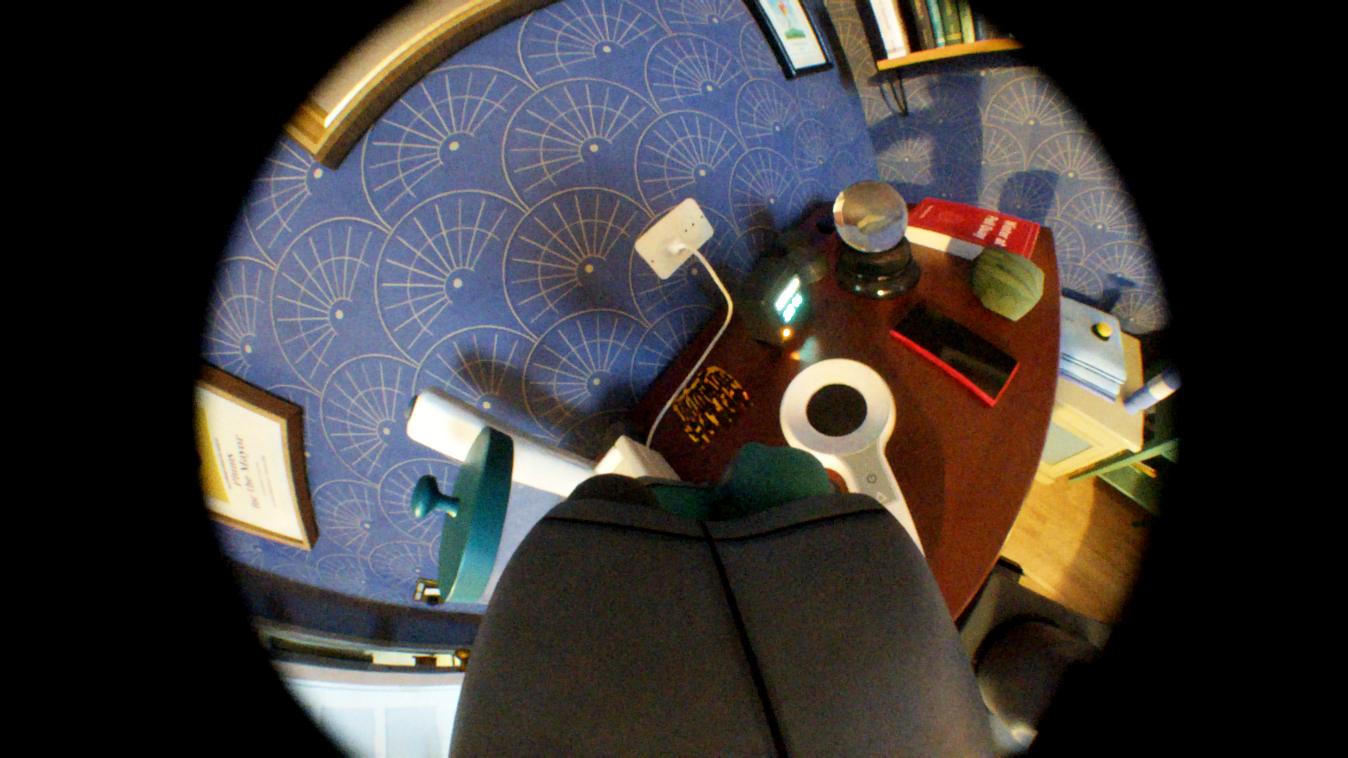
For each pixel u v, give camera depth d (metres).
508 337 0.290
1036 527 0.345
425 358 0.226
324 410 0.135
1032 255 0.122
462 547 0.090
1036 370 0.109
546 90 0.138
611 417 0.452
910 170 0.444
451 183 0.150
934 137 0.289
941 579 0.112
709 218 0.366
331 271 0.095
